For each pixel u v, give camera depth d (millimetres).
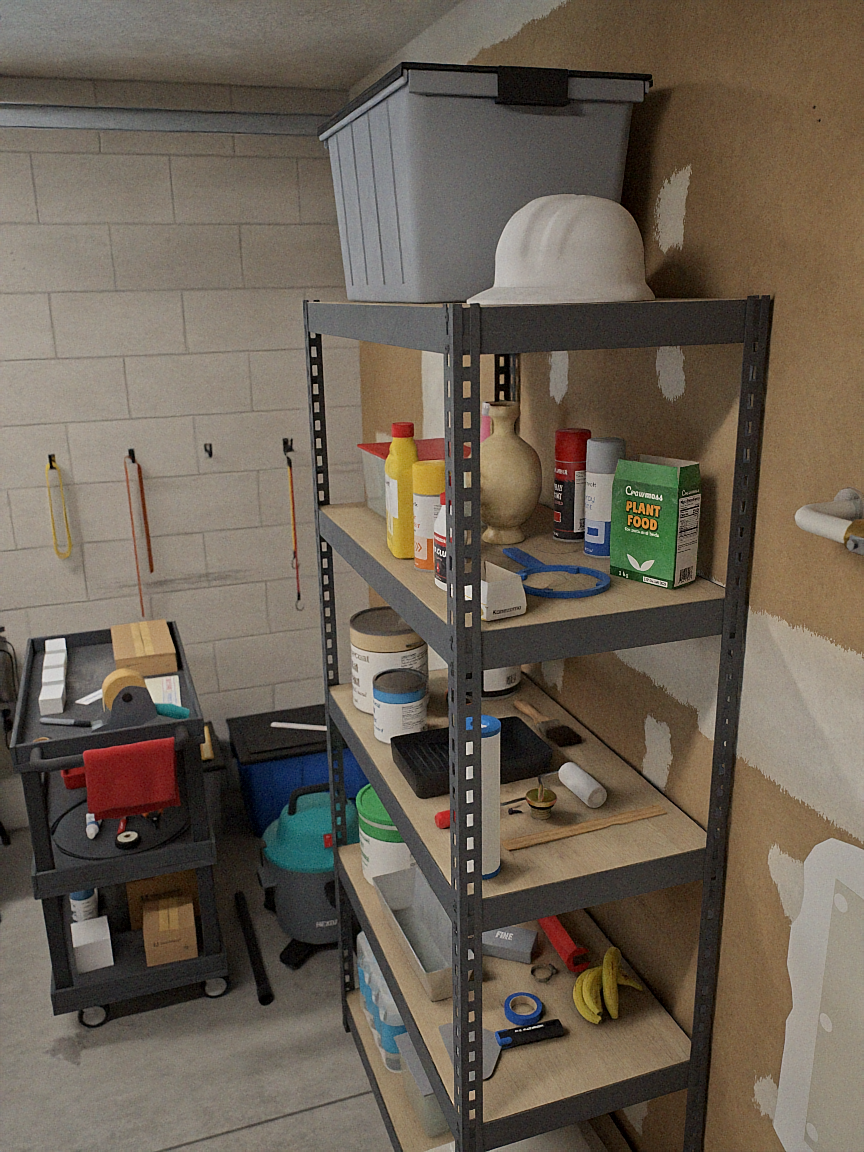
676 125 1474
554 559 1636
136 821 2567
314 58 2693
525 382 2095
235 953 2759
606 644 1373
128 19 2271
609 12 1614
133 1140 2157
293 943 2698
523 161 1428
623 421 1723
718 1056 1663
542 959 1929
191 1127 2187
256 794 3269
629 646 1387
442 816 1607
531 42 1890
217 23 2321
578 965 1884
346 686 2203
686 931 1717
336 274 3266
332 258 3247
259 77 2918
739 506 1380
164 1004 2567
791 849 1410
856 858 1280
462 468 1225
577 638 1354
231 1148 2132
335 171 1804
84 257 3003
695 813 1645
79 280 3016
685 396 1533
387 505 1688
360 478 3491
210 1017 2518
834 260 1197
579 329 1227
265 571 3471
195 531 3349
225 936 2833
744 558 1408
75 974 2489
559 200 1275
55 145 2894
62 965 2360
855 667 1243
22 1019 2525
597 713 1950
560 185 1458
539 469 1706
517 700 2076
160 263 3078
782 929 1452
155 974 2437
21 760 2176
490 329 1189
